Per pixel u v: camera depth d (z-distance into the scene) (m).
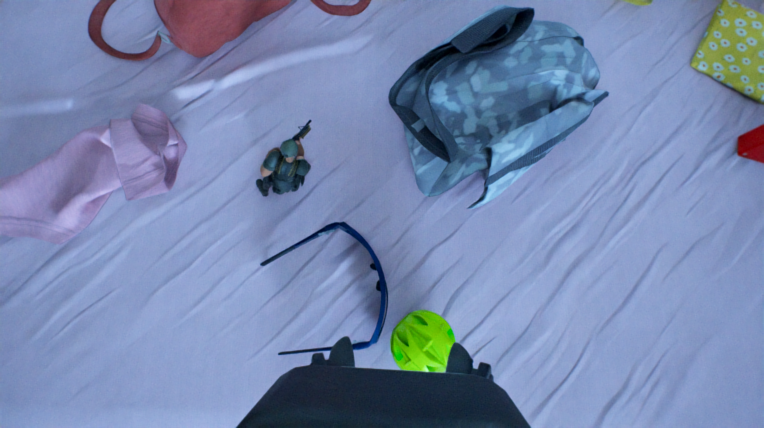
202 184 0.538
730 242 0.543
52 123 0.555
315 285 0.503
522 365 0.483
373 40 0.617
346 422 0.061
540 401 0.472
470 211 0.541
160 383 0.463
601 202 0.553
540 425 0.464
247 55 0.603
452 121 0.561
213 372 0.469
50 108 0.561
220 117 0.571
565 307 0.506
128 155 0.522
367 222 0.531
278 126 0.569
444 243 0.526
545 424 0.465
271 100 0.582
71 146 0.536
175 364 0.470
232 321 0.487
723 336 0.504
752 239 0.545
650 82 0.614
